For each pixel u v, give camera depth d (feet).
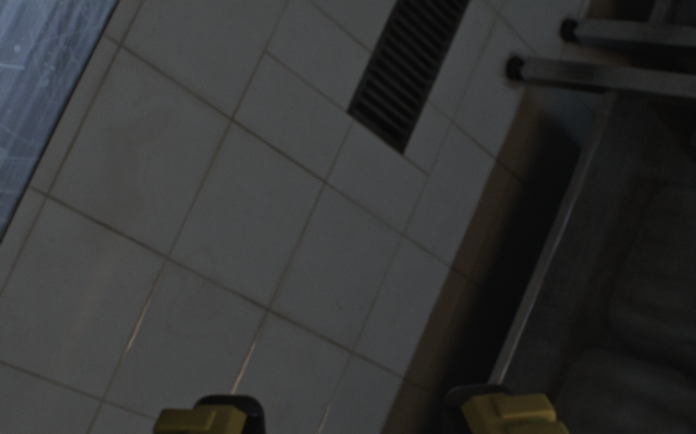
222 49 4.689
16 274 4.202
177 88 4.565
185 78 4.584
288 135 5.053
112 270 4.516
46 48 1.248
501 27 5.989
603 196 5.716
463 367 6.356
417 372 6.064
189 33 4.551
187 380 4.917
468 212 6.101
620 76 5.558
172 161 4.623
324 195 5.291
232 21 4.696
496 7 5.926
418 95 5.660
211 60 4.660
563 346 5.729
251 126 4.889
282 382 5.342
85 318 4.468
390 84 5.479
